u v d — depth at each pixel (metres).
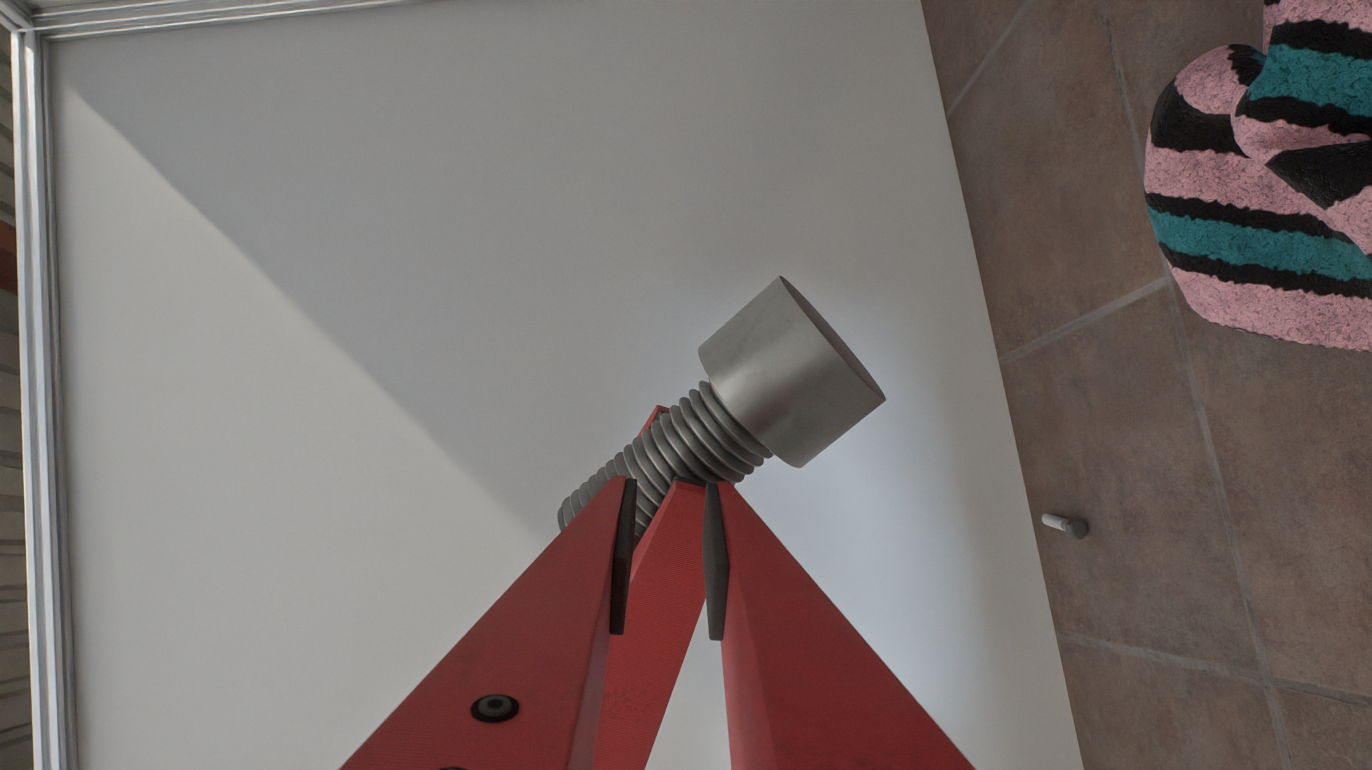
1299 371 0.388
